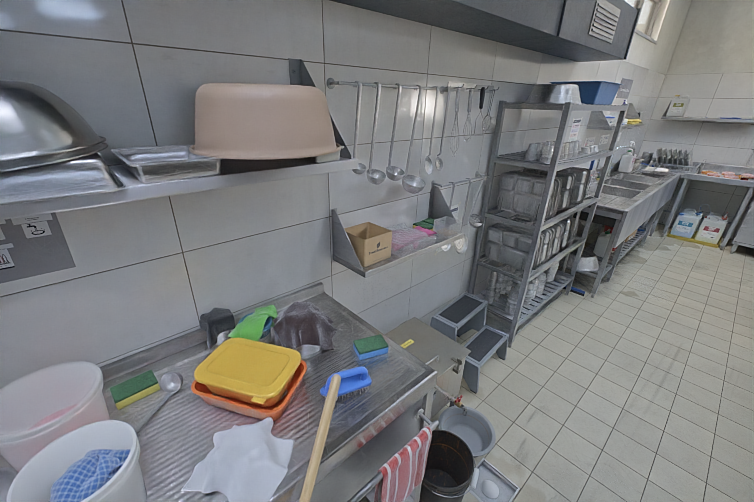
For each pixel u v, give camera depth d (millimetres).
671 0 3808
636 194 3496
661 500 1561
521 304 2333
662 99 4842
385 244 1489
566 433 1867
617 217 2823
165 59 917
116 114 885
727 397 2126
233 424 930
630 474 1667
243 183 873
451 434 1568
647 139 5084
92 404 785
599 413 1993
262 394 887
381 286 1897
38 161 597
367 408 989
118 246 984
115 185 687
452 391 1824
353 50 1295
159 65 912
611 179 4034
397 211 1780
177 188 773
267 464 788
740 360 2440
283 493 769
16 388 805
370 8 1251
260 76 1097
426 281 2207
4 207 597
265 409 973
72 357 996
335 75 1278
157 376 1082
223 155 788
